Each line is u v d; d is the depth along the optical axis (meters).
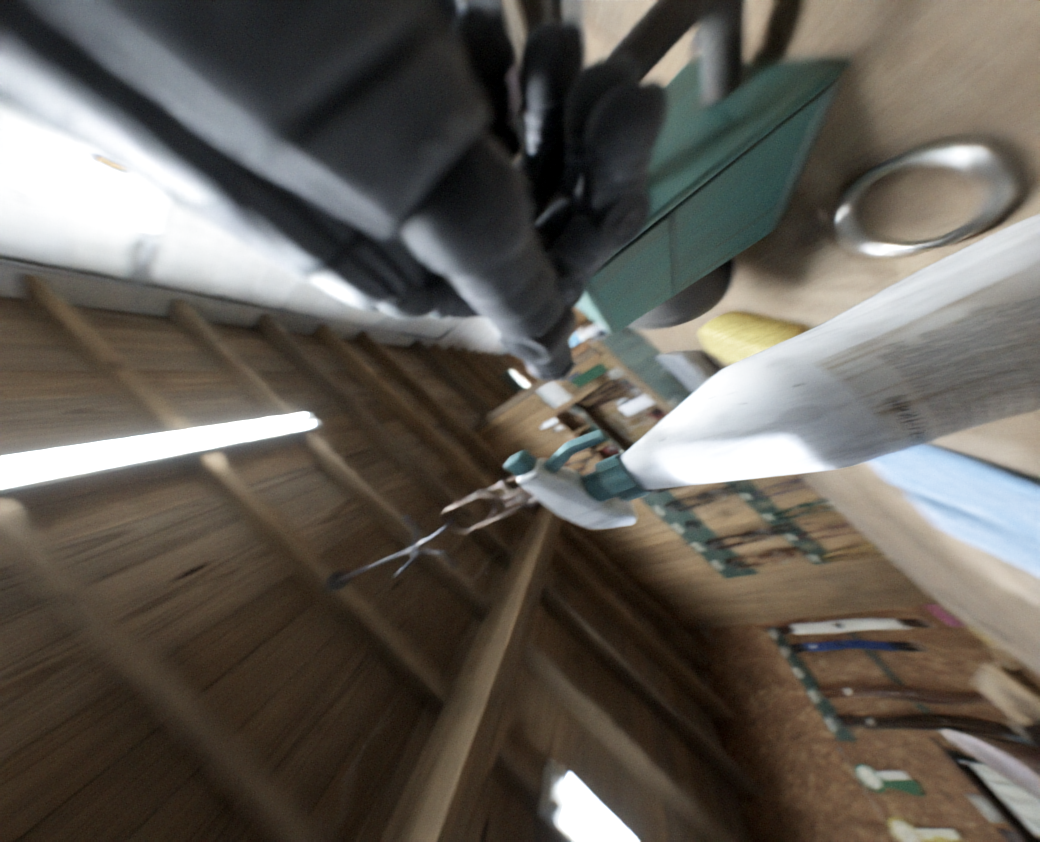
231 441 1.073
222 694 0.761
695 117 0.118
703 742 1.661
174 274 1.327
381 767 0.853
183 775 0.648
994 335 0.079
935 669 1.716
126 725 0.647
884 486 0.350
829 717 1.760
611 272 0.144
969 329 0.081
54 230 0.999
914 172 0.102
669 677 2.076
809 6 0.089
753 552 2.289
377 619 0.997
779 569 2.262
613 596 2.364
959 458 0.196
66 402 0.980
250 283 1.569
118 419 1.040
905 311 0.089
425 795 0.709
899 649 1.859
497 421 2.726
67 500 0.826
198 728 0.623
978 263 0.083
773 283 0.203
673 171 0.119
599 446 2.277
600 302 0.166
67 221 1.000
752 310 0.251
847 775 1.549
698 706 2.055
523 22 0.855
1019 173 0.084
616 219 0.051
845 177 0.119
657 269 0.156
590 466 2.542
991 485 0.182
